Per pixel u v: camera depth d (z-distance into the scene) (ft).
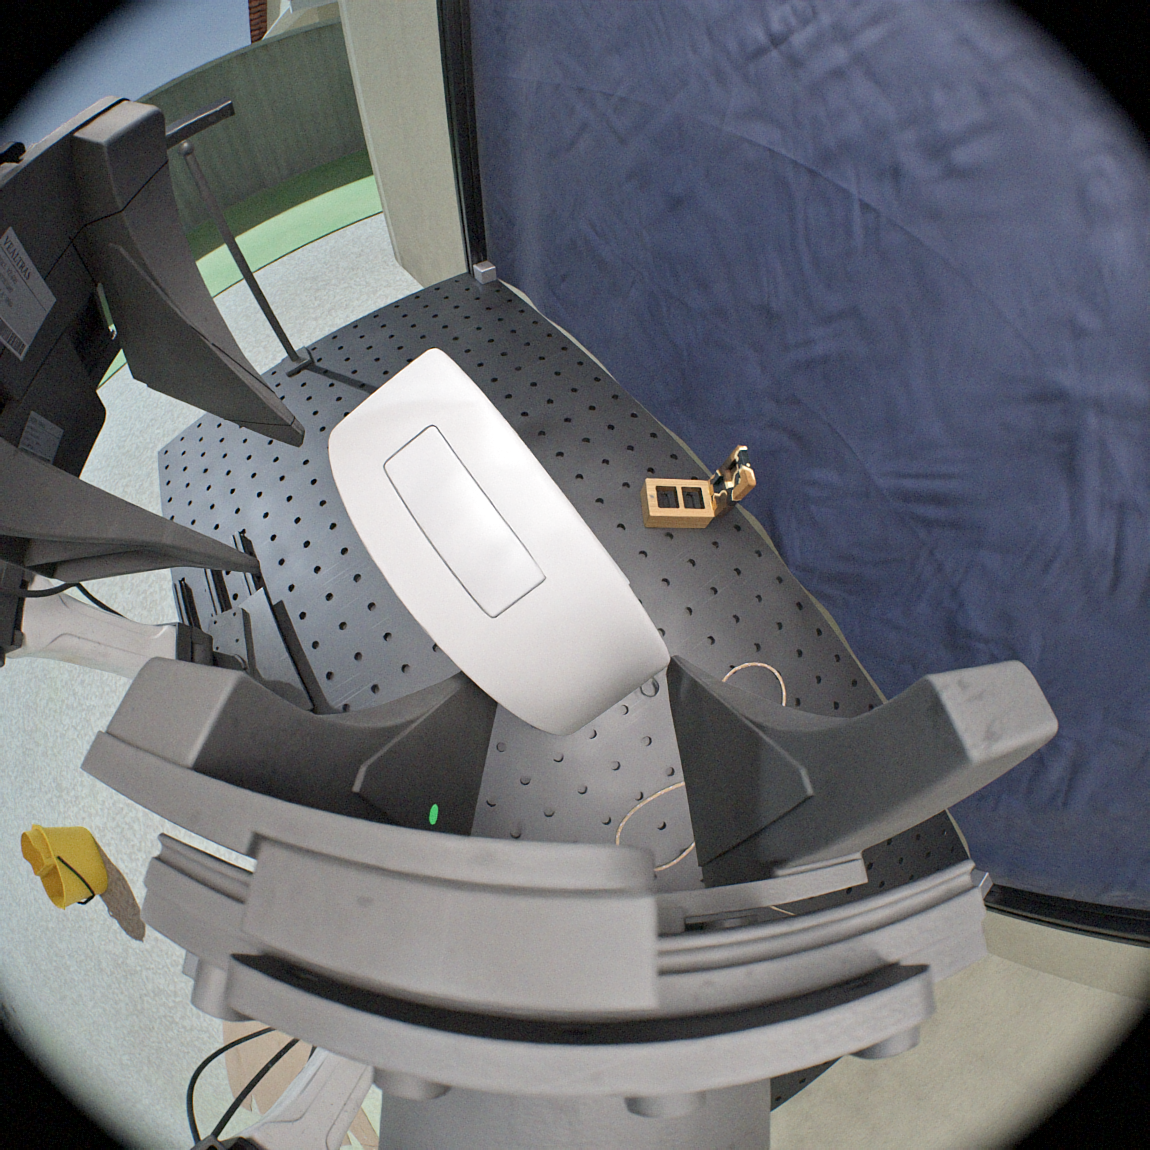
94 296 0.186
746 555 1.905
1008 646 0.952
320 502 1.898
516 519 0.291
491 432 0.291
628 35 0.667
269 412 0.361
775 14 0.362
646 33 0.626
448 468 0.292
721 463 1.934
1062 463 0.584
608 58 0.796
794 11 0.326
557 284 2.102
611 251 1.600
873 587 1.486
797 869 0.189
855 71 0.384
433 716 0.274
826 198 0.744
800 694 1.689
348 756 0.172
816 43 0.380
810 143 0.648
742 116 0.710
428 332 2.335
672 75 0.720
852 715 1.658
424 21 1.488
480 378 2.198
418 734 0.248
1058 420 0.543
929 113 0.342
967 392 0.756
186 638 1.071
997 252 0.468
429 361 0.342
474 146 1.642
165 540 0.251
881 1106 1.147
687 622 1.781
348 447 0.324
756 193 0.902
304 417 2.078
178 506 1.852
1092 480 0.514
